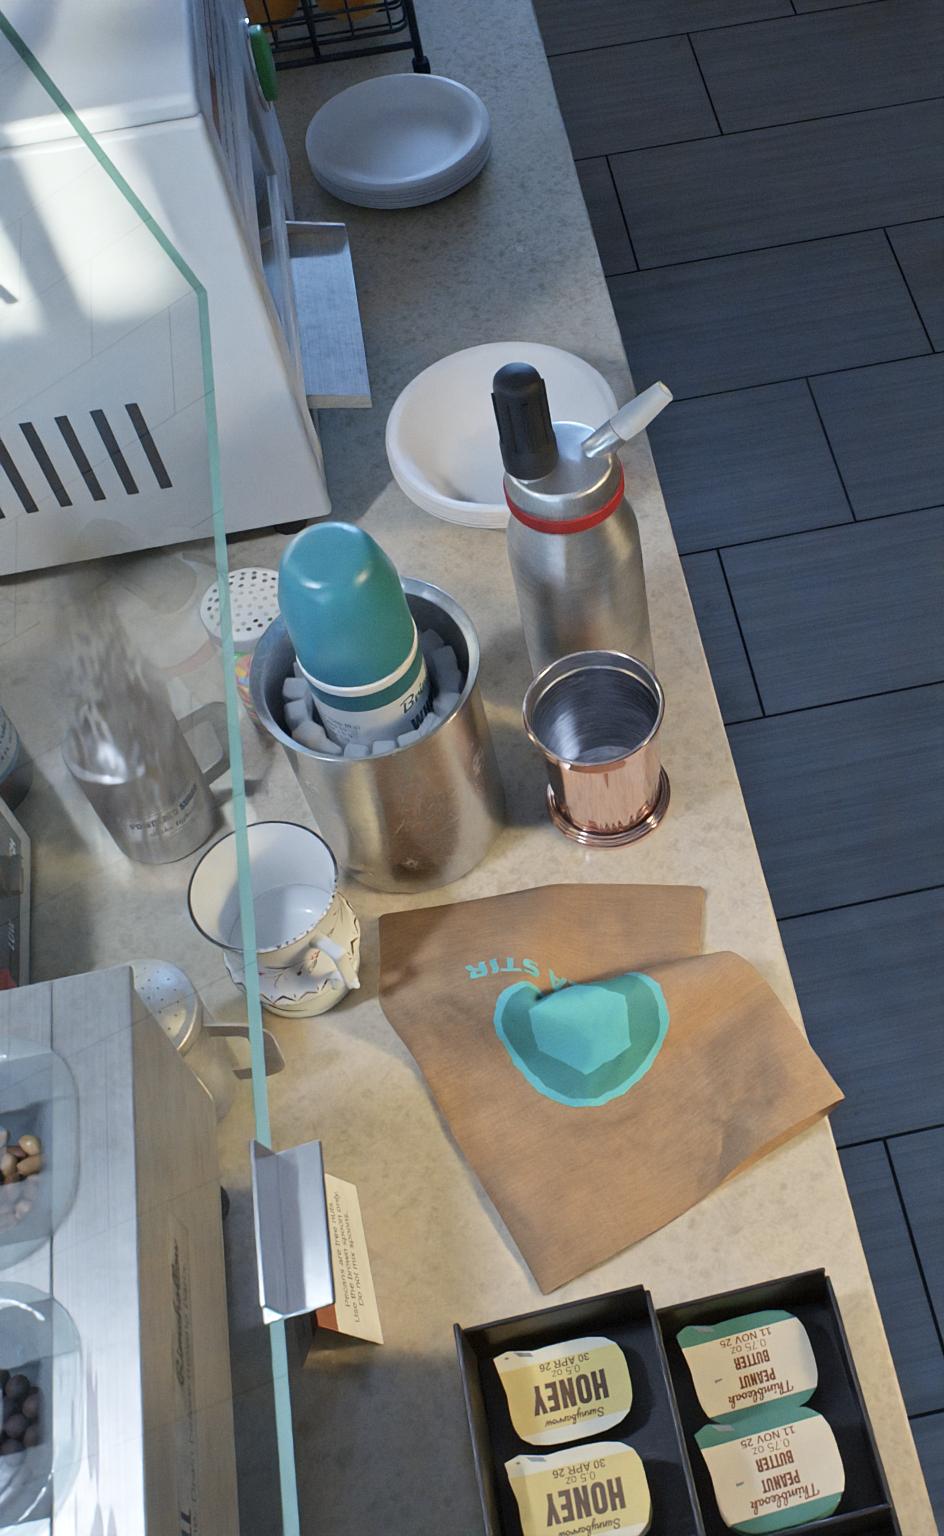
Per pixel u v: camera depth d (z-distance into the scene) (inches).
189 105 38.38
